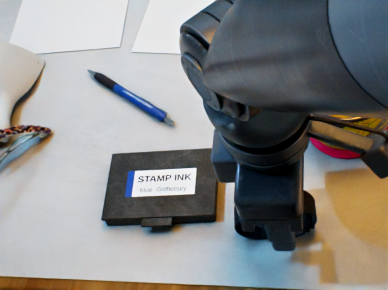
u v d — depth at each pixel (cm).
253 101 37.5
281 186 50.1
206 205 66.6
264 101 36.0
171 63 81.1
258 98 36.2
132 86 79.9
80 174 73.4
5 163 76.1
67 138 76.8
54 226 70.0
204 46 41.5
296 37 27.8
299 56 27.9
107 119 77.5
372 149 48.0
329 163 69.0
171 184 68.7
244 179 51.0
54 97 81.0
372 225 64.1
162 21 85.6
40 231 69.9
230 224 66.7
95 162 74.1
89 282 65.6
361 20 22.5
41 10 90.8
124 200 68.5
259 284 62.4
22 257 68.4
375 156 47.9
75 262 67.0
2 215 71.9
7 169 75.5
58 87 81.9
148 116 76.8
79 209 70.7
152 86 79.4
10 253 68.9
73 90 81.1
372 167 48.8
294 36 28.0
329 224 64.9
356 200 65.9
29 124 79.0
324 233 64.4
